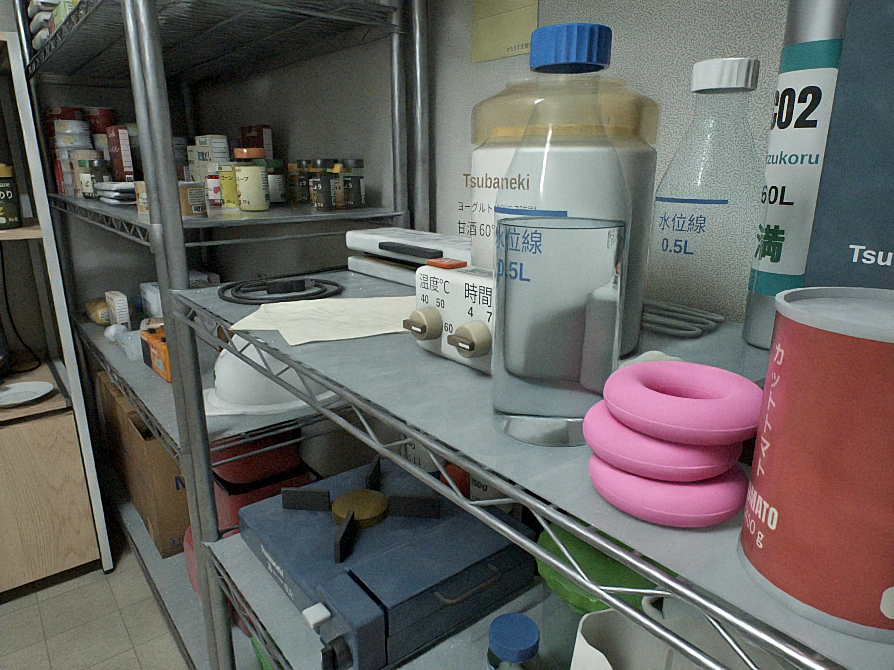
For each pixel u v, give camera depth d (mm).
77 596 1507
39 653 1332
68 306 1764
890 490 195
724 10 606
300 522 837
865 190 370
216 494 1148
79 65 1513
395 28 964
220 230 1907
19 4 1546
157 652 1335
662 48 664
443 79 955
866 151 366
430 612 677
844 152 375
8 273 1690
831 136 379
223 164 1071
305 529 821
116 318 1531
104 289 1847
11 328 1722
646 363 312
